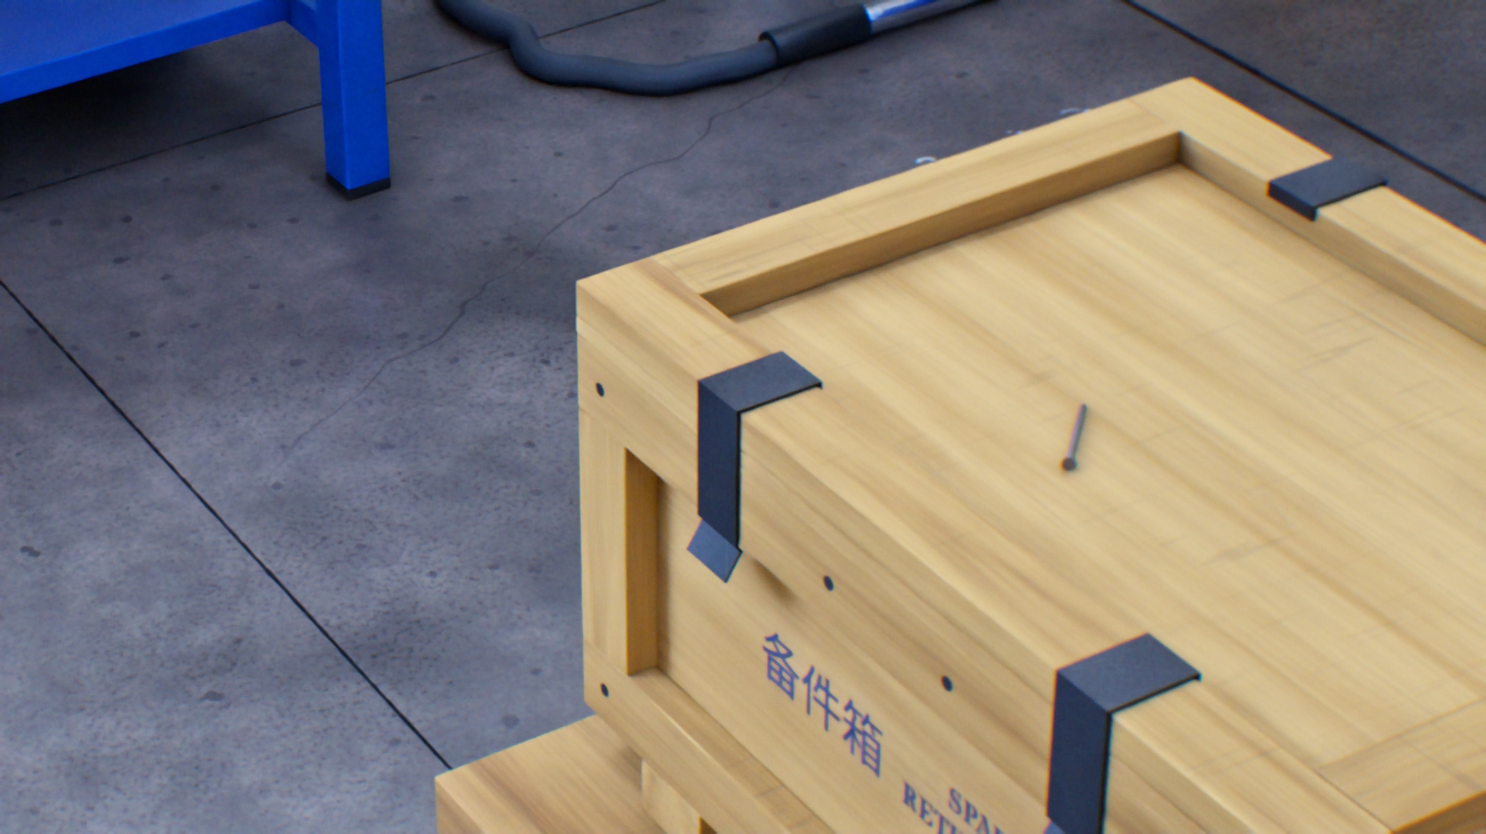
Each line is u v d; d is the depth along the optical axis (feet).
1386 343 4.833
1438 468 4.560
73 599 9.421
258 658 9.132
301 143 11.628
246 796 8.636
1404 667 4.199
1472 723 4.005
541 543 9.504
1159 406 4.733
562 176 11.308
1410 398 4.709
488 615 9.230
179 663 9.136
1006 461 4.641
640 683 5.227
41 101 12.026
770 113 11.592
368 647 9.142
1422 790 3.908
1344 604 4.316
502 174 11.347
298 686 9.015
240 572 9.480
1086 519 4.512
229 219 11.206
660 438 4.912
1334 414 4.687
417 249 10.956
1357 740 4.085
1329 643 4.250
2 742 8.892
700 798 5.130
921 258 5.119
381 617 9.255
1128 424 4.699
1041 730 4.214
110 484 9.902
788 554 4.668
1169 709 4.065
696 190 11.167
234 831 8.520
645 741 5.246
